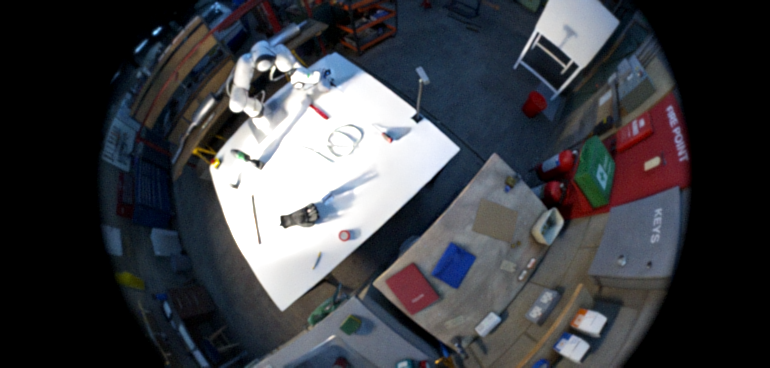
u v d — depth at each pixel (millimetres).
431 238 802
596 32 769
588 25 799
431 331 674
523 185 852
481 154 1872
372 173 1046
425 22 2591
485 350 528
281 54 766
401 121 1132
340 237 935
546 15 1174
